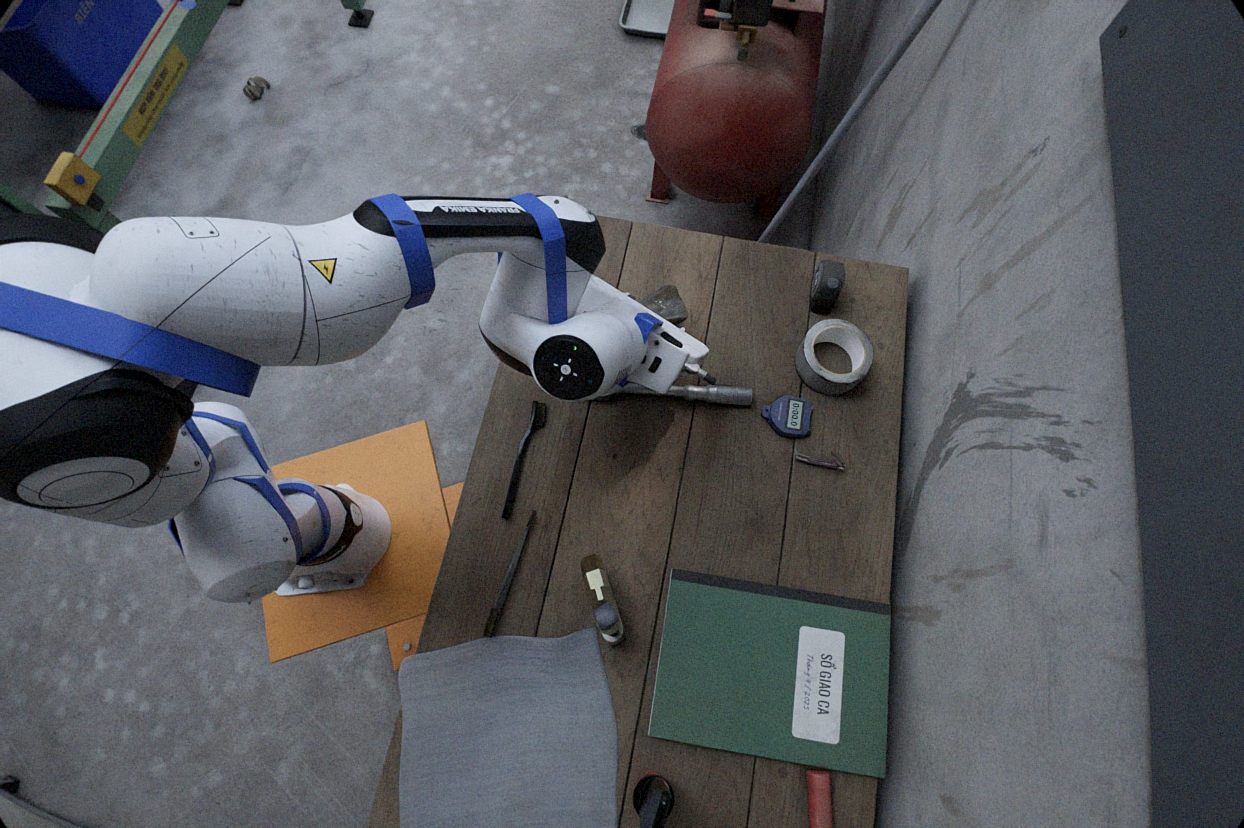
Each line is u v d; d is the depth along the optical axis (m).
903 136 1.160
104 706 1.523
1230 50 0.384
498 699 0.747
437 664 0.761
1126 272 0.459
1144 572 0.390
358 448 1.058
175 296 0.365
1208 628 0.337
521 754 0.724
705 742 0.716
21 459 0.338
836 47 2.125
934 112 1.013
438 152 2.089
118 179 1.431
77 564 1.642
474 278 1.922
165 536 1.665
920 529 0.777
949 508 0.712
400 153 2.090
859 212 1.389
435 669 0.759
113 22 2.094
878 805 0.741
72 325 0.356
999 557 0.592
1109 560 0.451
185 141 2.122
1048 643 0.499
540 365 0.573
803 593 0.771
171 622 1.590
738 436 0.855
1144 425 0.414
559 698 0.746
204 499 0.637
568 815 0.704
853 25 1.882
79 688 1.538
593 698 0.746
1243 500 0.331
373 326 0.469
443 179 2.051
